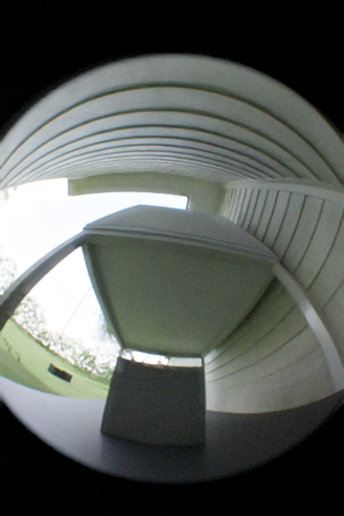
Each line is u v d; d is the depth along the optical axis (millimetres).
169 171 1198
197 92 73
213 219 873
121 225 454
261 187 651
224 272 520
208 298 613
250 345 619
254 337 612
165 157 646
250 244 506
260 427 86
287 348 349
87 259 467
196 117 175
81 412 138
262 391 349
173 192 1574
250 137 200
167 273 538
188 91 73
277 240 558
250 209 841
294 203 394
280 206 505
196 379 247
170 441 95
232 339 854
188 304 644
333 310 180
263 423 101
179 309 672
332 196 156
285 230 487
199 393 213
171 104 129
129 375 234
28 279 171
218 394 719
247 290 575
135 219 552
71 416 87
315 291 286
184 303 641
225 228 676
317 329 174
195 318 716
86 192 1526
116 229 435
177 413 165
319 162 98
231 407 484
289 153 169
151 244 421
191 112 156
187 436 108
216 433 129
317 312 197
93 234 403
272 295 553
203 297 610
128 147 446
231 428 141
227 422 202
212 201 1609
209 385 936
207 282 555
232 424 171
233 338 845
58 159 351
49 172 512
